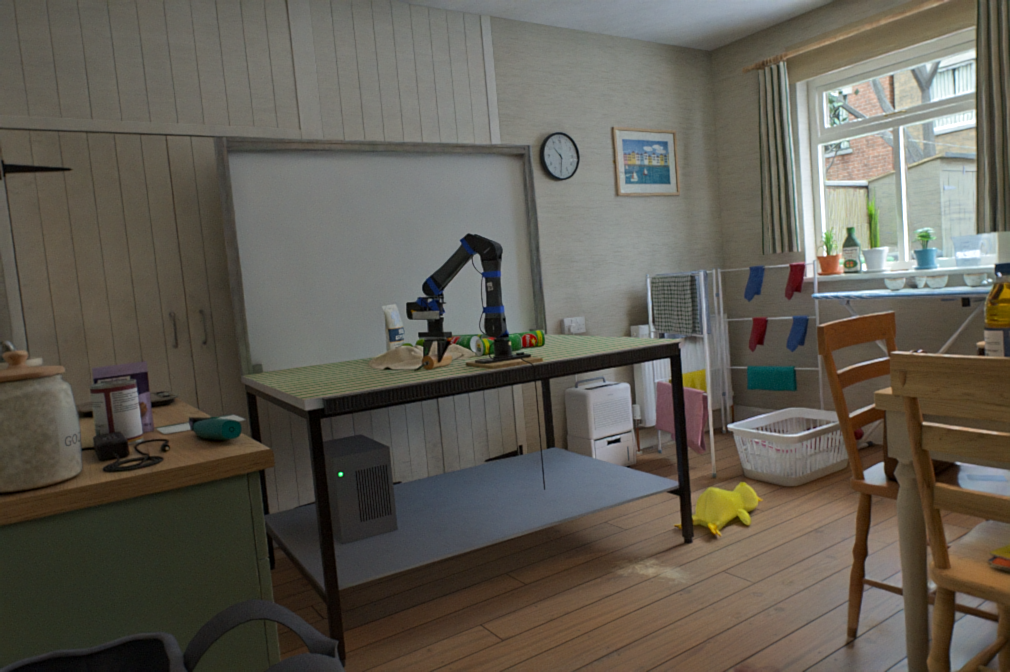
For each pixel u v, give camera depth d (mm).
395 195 3137
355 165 3043
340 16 3210
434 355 2441
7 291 2535
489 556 2797
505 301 3434
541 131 3838
